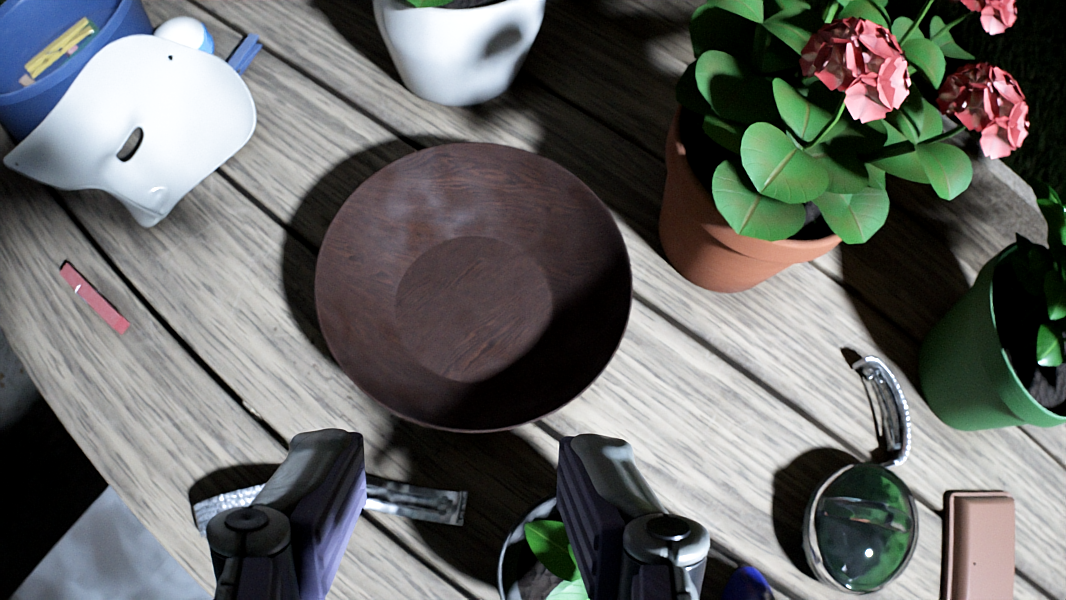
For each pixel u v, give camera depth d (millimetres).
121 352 356
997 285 332
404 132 444
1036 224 372
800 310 411
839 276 426
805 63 194
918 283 431
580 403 372
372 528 331
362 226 371
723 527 346
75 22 470
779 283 418
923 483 363
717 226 321
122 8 391
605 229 372
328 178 423
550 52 490
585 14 514
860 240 292
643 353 389
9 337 348
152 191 396
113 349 356
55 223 389
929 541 347
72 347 352
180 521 317
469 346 378
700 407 377
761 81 289
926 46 234
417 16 362
